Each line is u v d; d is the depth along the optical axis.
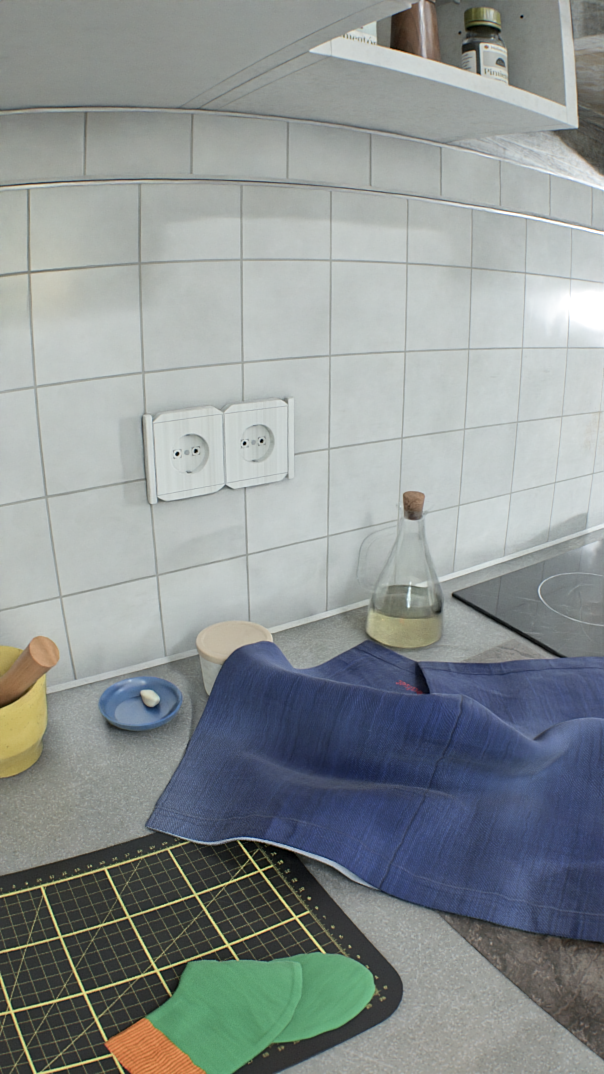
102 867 0.428
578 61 0.548
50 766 0.533
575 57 0.537
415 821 0.461
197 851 0.450
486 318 0.787
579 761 0.501
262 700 0.566
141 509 0.634
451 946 0.369
